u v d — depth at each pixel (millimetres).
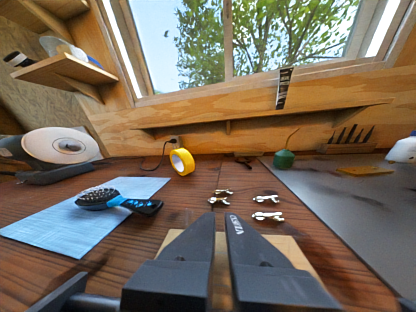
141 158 636
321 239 117
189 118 535
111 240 137
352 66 349
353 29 361
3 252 131
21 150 297
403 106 368
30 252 129
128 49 502
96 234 145
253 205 179
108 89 543
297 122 454
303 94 406
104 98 571
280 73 358
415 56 312
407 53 313
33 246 136
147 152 693
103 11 411
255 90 429
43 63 367
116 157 738
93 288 93
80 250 125
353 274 88
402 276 82
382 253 97
